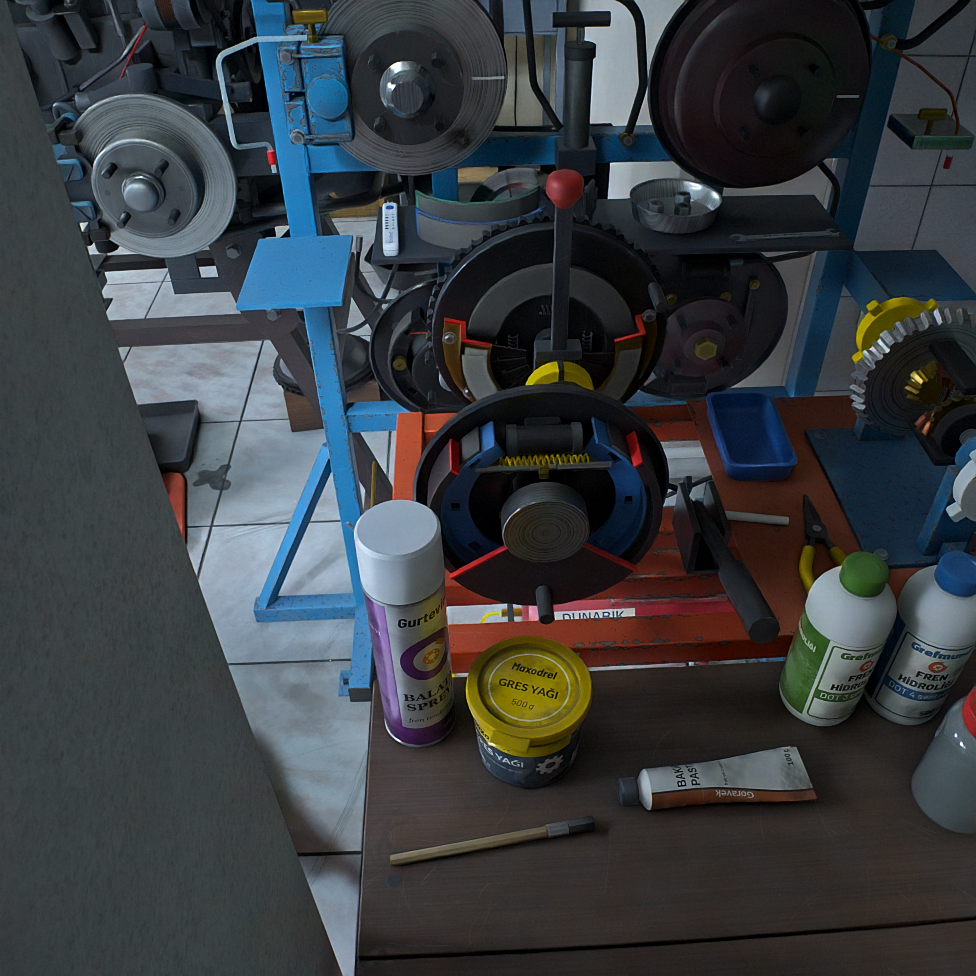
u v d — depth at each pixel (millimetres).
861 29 1060
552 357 912
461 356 968
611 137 1174
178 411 2339
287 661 1736
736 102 1037
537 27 2645
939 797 740
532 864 707
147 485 335
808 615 739
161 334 1778
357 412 1469
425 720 764
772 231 1148
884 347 941
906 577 930
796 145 1076
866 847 709
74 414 273
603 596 962
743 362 1416
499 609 1824
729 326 1308
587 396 775
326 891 1389
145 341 1787
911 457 1066
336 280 1150
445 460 782
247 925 441
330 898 1380
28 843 231
